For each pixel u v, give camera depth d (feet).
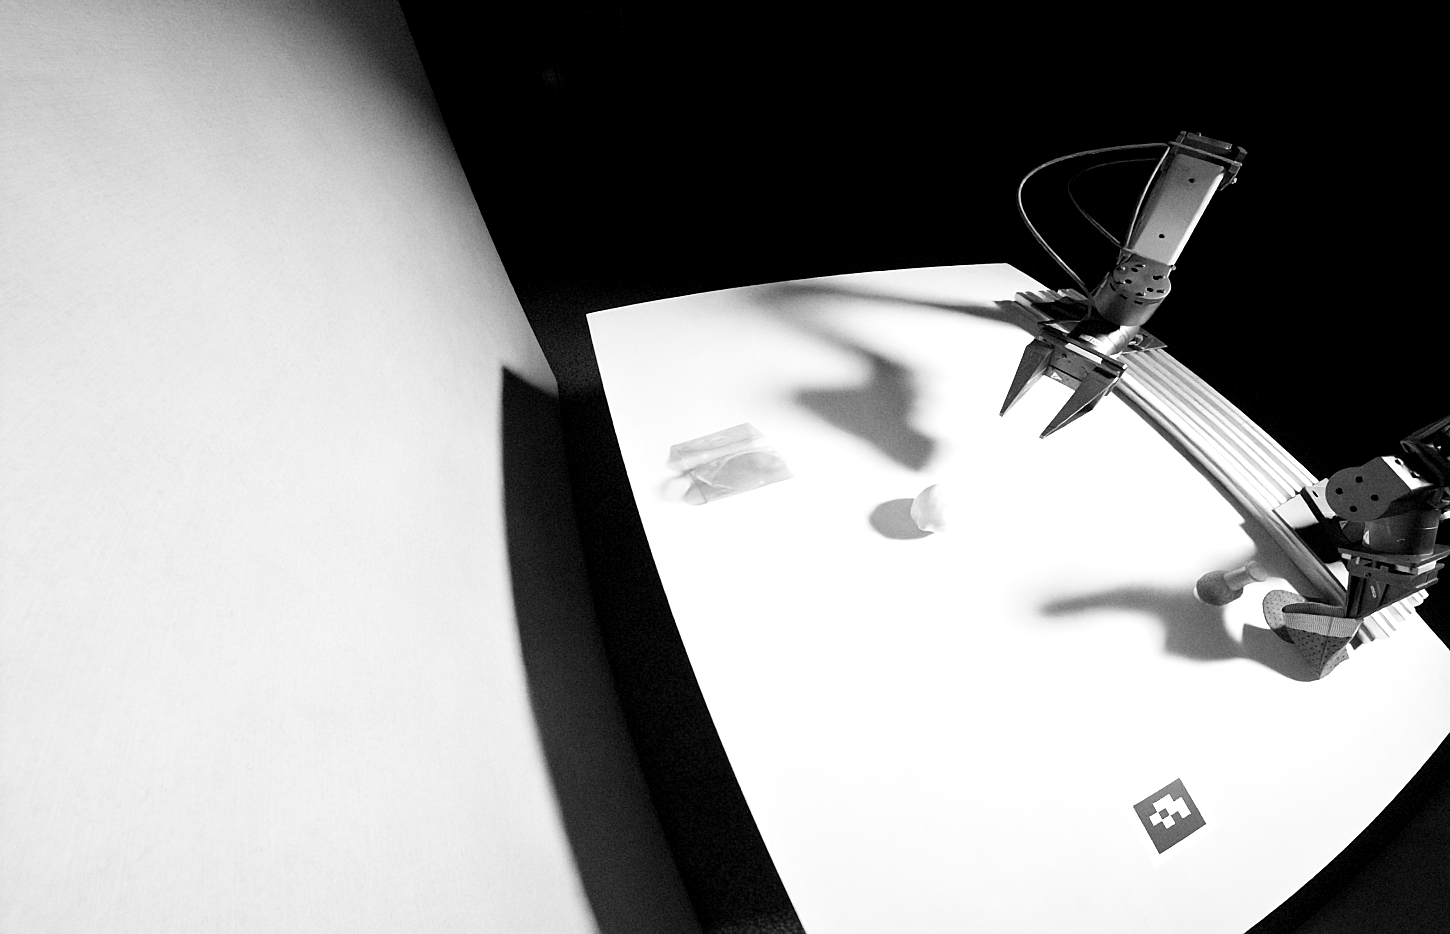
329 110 1.251
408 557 1.453
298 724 0.721
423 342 2.049
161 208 0.610
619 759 2.704
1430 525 0.810
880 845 1.028
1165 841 0.925
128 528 0.517
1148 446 1.960
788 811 1.108
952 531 1.700
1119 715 1.211
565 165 14.269
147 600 0.515
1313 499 1.511
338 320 1.332
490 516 2.363
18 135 0.323
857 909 0.907
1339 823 0.838
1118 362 1.359
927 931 0.849
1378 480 0.818
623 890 1.678
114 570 0.474
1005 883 0.918
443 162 2.723
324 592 0.984
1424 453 0.774
